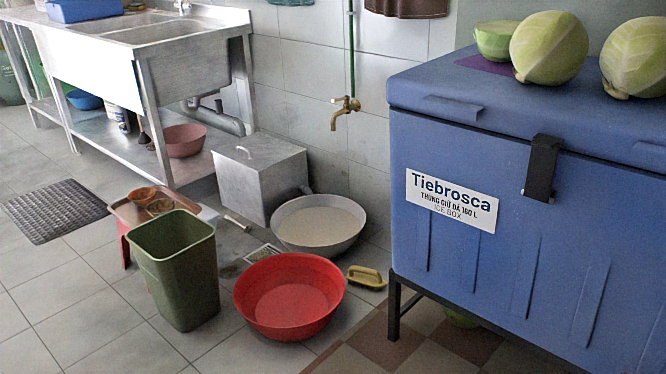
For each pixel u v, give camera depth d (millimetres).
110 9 2712
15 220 2431
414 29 1712
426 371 1520
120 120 2844
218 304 1769
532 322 1189
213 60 2272
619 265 974
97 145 2753
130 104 2163
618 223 941
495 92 1051
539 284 1129
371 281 1856
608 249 977
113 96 2265
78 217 2430
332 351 1608
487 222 1157
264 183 2170
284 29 2179
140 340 1689
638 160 837
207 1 2501
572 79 1108
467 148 1114
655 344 984
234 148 2343
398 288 1527
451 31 1616
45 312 1835
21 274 2048
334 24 1962
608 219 952
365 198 2242
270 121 2525
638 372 1035
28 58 3470
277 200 2267
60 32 2410
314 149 2362
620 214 931
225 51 2304
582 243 1011
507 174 1069
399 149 1262
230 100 2711
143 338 1697
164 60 2089
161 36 2453
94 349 1661
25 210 2516
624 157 883
